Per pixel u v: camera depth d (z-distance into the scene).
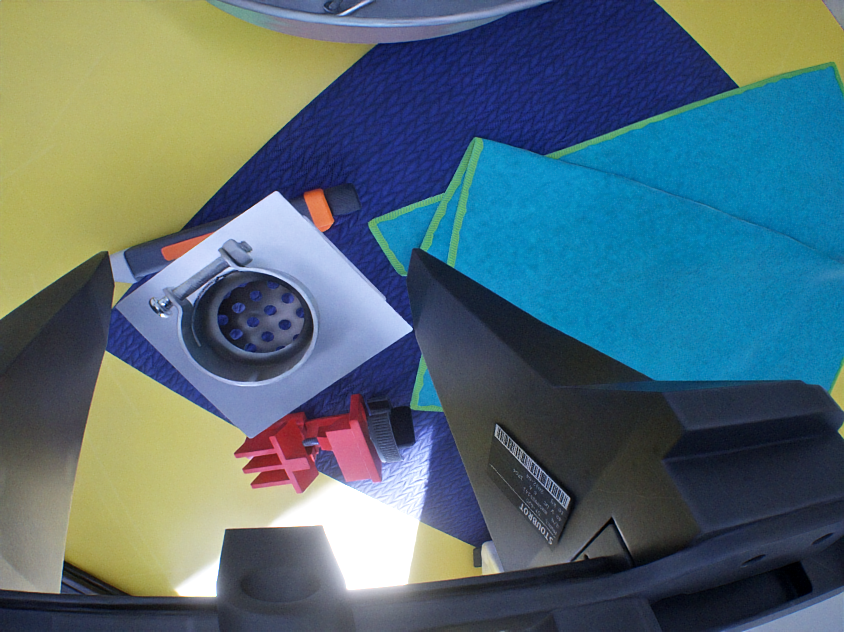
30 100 0.274
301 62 0.294
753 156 0.348
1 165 0.286
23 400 0.076
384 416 0.344
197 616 0.058
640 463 0.065
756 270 0.377
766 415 0.061
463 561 0.460
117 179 0.304
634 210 0.347
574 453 0.078
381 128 0.313
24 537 0.074
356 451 0.340
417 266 0.123
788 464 0.063
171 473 0.387
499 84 0.311
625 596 0.056
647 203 0.344
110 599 0.057
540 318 0.373
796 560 0.067
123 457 0.376
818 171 0.360
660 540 0.061
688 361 0.405
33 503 0.078
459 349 0.107
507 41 0.301
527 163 0.325
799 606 0.069
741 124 0.337
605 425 0.072
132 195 0.309
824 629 0.380
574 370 0.086
